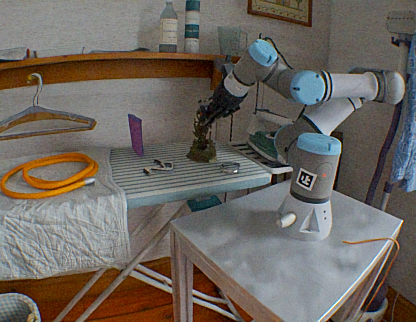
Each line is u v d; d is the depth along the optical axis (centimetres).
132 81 101.8
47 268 52.3
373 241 51.1
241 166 78.1
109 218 54.4
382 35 103.4
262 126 95.4
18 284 104.8
